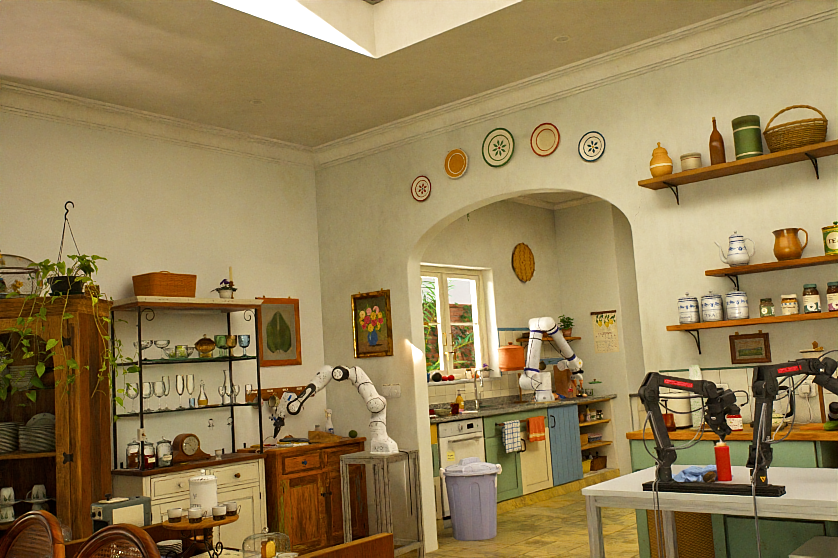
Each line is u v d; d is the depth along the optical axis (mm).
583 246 9492
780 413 4219
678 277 4812
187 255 5845
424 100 5687
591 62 5096
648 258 4937
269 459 5724
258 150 6395
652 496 3381
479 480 6275
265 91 5311
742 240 4474
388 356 6258
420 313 6223
